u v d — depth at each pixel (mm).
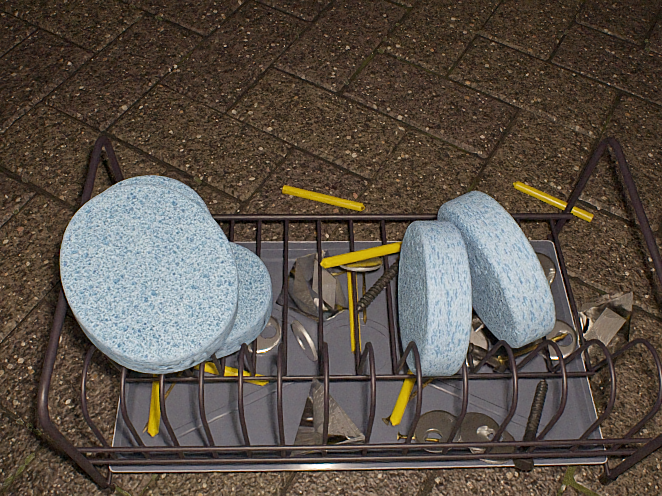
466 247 447
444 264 409
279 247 644
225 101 797
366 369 588
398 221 704
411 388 567
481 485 553
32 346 612
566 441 476
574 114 801
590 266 679
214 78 819
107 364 604
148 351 400
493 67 843
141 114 781
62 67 823
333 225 701
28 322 626
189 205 455
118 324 406
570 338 597
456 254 413
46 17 877
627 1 932
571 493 550
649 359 622
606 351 442
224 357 542
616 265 680
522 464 523
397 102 805
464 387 428
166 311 415
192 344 406
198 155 747
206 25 876
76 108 785
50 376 407
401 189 728
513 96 815
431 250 415
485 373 536
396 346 602
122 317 409
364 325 612
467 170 747
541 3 923
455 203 450
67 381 594
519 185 724
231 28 874
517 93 818
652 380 610
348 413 565
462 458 497
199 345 407
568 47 872
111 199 449
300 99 802
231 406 564
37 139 757
